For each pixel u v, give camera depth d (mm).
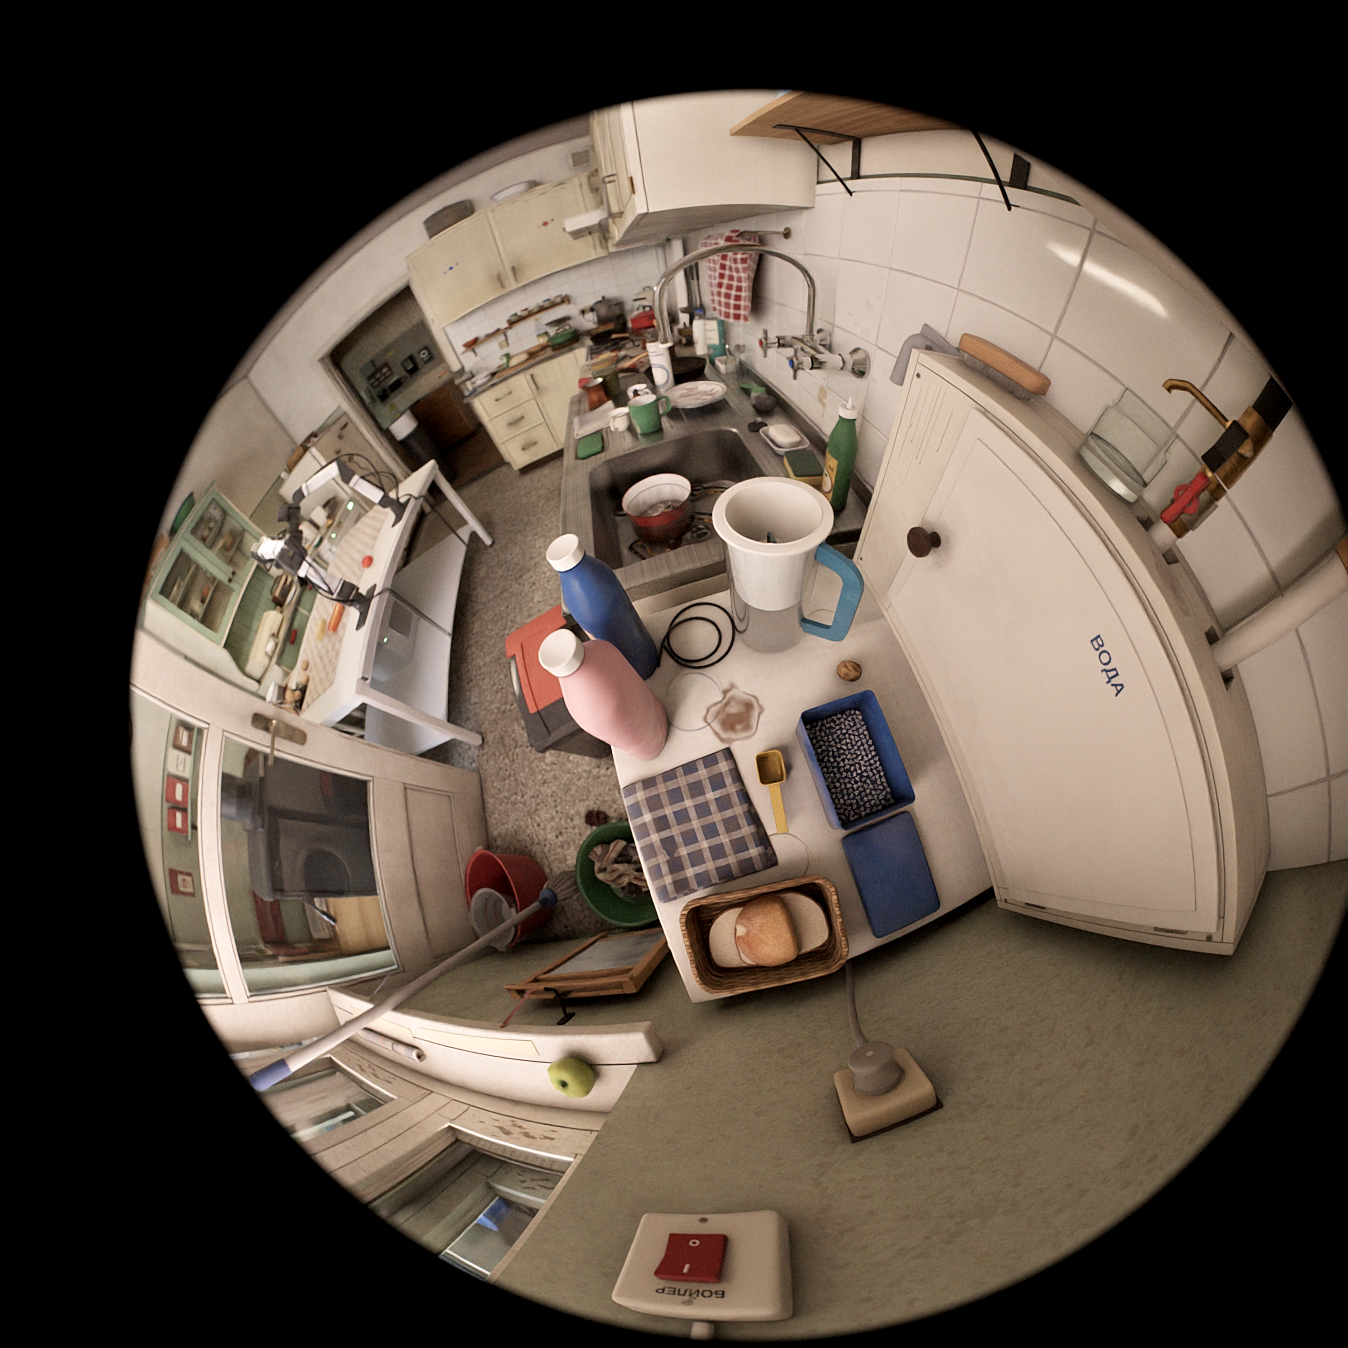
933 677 403
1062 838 234
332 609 792
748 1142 140
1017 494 184
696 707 510
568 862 1236
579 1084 231
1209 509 66
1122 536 121
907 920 401
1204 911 74
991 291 128
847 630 422
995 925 353
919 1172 71
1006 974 245
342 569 874
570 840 1262
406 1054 210
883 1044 175
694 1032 348
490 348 1096
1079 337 93
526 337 1168
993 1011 202
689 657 533
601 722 319
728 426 714
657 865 435
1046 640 214
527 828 1274
